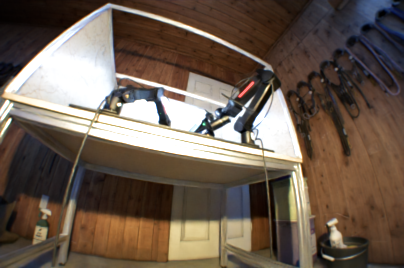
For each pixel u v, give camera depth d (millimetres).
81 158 766
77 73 606
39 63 323
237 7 1609
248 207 1497
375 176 653
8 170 693
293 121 1538
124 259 856
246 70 2624
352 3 820
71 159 653
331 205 910
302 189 582
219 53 2327
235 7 1612
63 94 537
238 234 1314
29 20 1272
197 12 1701
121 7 642
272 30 1857
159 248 990
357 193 744
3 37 1026
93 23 570
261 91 592
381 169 624
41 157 896
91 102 869
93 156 684
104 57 856
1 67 918
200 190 1398
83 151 617
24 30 1247
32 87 335
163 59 2072
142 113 1280
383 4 557
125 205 1068
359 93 847
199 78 2165
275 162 574
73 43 487
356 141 839
